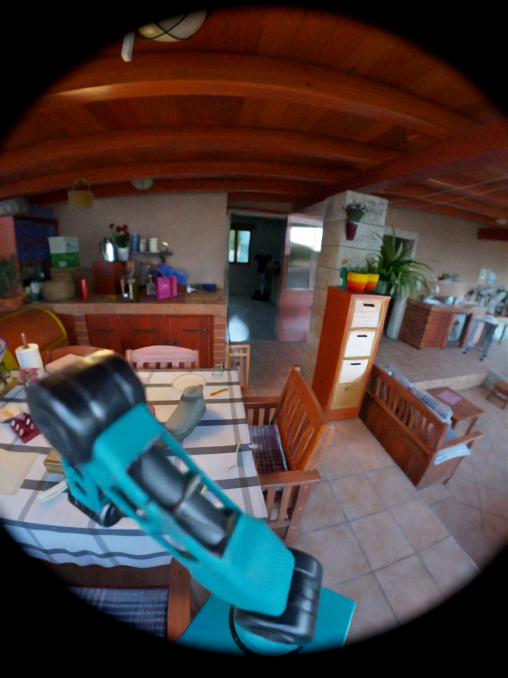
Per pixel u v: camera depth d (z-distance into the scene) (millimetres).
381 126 1129
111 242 2104
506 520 1321
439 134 915
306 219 3427
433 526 1182
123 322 2015
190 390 1012
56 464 627
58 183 1540
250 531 244
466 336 4342
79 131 1005
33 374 891
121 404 217
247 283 7633
